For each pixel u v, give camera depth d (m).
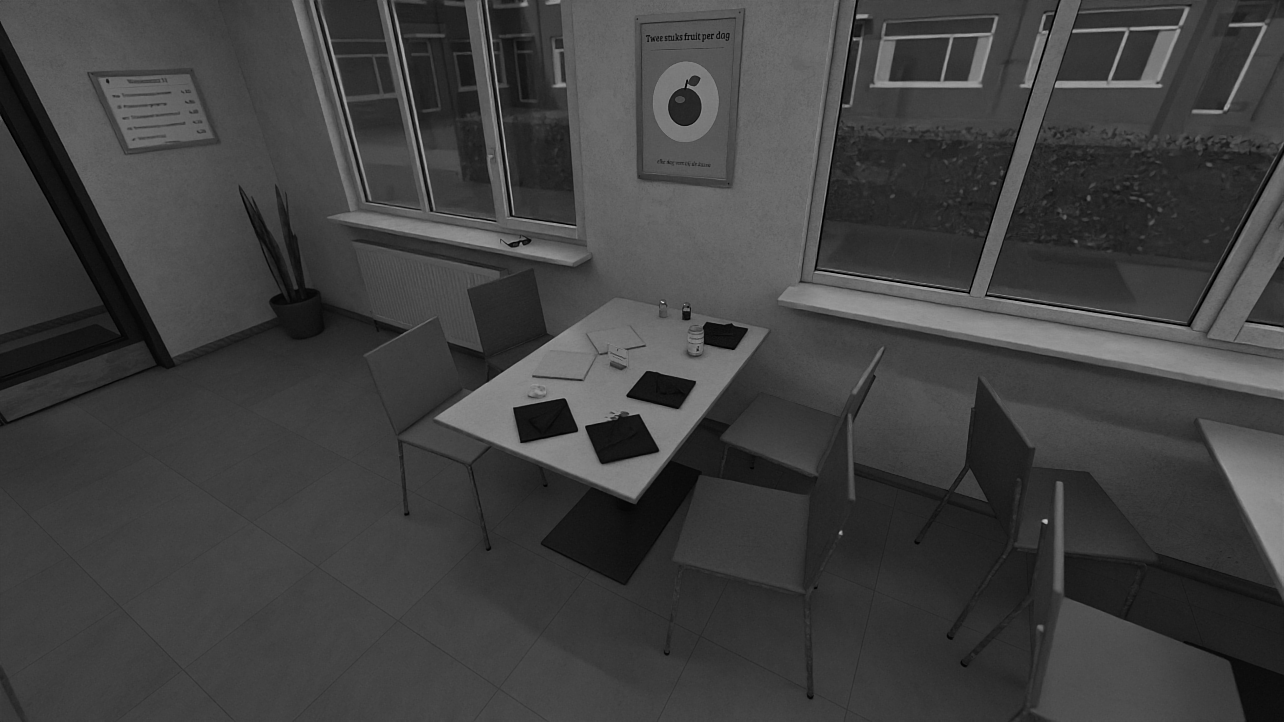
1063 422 2.074
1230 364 1.720
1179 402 1.863
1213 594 2.022
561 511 2.483
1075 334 1.923
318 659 1.899
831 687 1.768
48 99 2.986
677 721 1.691
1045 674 1.328
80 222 3.285
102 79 3.143
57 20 2.947
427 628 1.991
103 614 2.081
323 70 3.413
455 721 1.709
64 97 3.036
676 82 2.246
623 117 2.444
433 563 2.247
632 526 2.369
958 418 2.271
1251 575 1.979
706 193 2.401
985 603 2.016
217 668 1.881
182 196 3.603
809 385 2.559
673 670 1.831
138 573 2.245
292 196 4.080
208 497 2.629
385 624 2.010
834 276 2.348
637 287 2.819
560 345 2.306
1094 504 1.808
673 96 2.278
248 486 2.690
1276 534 1.332
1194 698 1.271
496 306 2.782
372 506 2.545
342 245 4.027
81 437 3.089
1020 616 1.967
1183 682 1.303
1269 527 1.352
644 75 2.301
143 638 1.988
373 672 1.854
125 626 2.033
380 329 4.221
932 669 1.809
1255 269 1.662
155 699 1.795
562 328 3.232
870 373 1.914
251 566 2.260
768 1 1.961
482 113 2.927
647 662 1.857
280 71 3.516
